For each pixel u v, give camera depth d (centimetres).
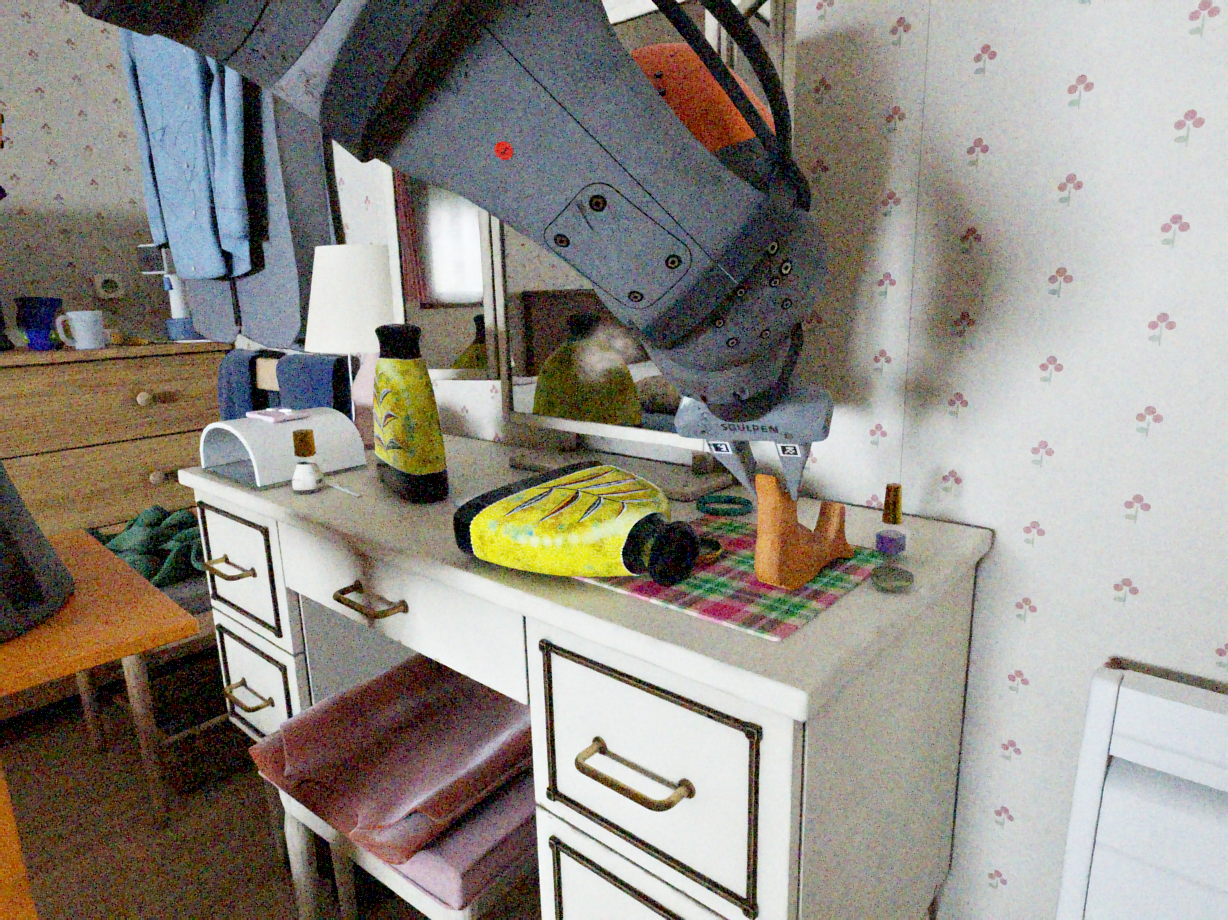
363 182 150.9
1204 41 65.7
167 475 194.9
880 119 84.5
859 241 88.5
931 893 89.4
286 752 93.4
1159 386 72.4
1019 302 78.8
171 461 195.2
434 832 78.8
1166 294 70.7
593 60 30.0
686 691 60.3
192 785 159.3
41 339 181.0
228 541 116.9
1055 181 74.8
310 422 116.2
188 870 138.4
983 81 77.2
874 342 89.6
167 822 149.5
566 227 33.1
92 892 133.8
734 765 58.5
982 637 87.7
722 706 58.2
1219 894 67.3
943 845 90.8
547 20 29.0
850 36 84.9
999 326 80.5
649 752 64.4
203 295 180.9
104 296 211.1
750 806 57.5
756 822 57.8
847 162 87.7
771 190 34.7
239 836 146.7
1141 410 73.6
